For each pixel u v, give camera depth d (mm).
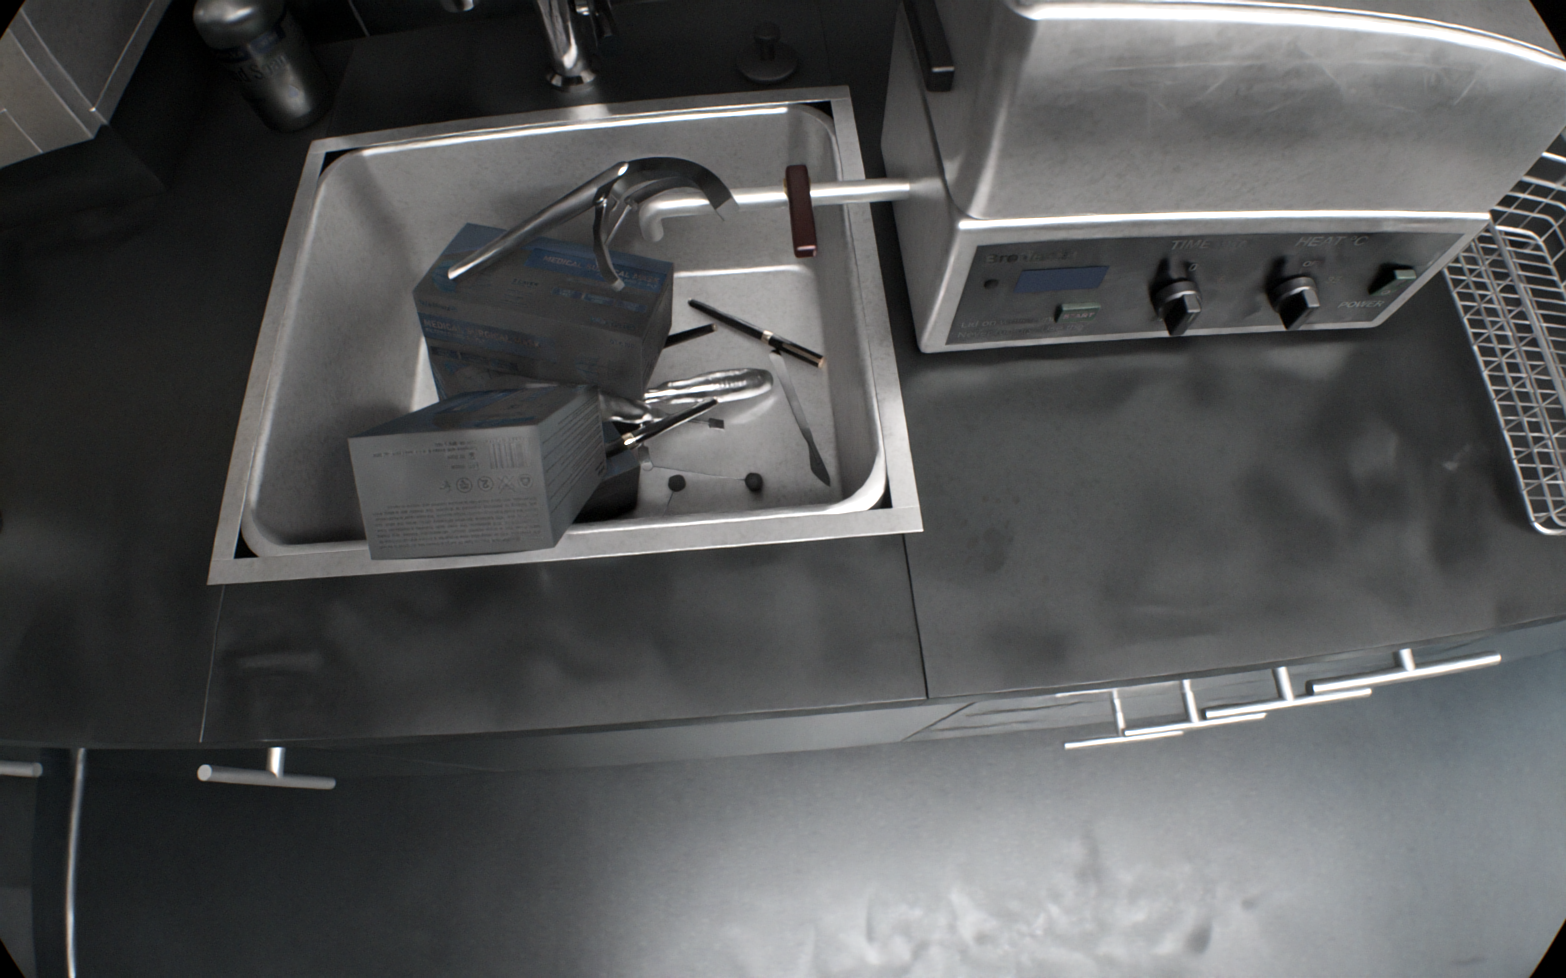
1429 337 503
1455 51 278
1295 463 467
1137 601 436
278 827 1218
